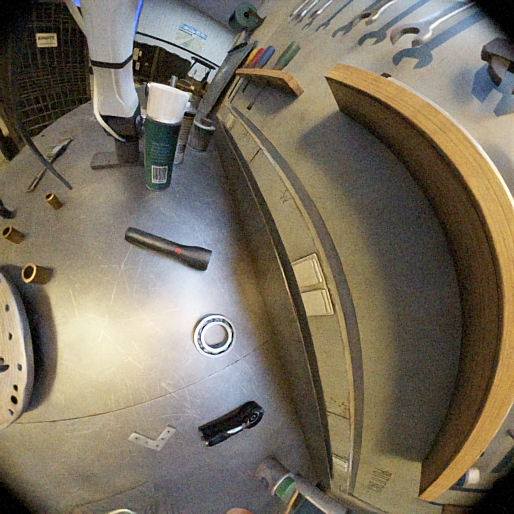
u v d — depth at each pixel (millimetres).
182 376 134
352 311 162
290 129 183
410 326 74
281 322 246
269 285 268
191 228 249
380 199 103
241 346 216
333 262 191
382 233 109
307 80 108
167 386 113
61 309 59
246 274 293
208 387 145
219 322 196
